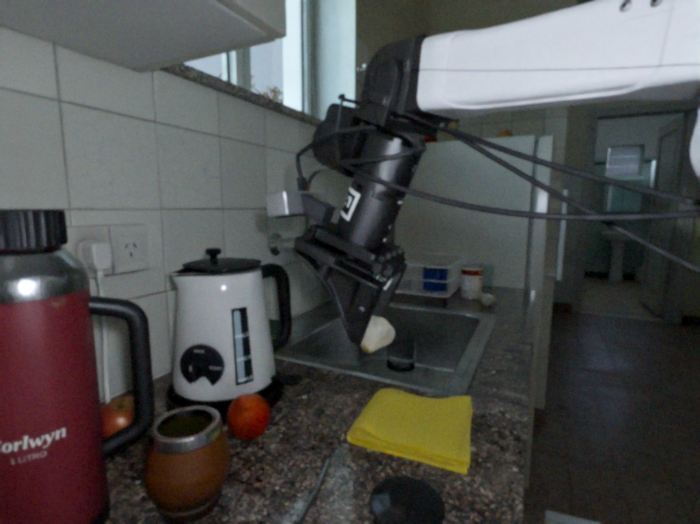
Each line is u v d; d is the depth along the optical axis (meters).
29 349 0.298
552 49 0.244
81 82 0.553
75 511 0.333
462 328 1.097
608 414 2.212
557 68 0.243
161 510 0.369
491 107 0.291
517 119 1.962
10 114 0.482
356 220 0.377
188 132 0.725
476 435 0.515
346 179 1.325
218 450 0.378
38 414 0.306
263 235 0.944
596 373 2.761
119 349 0.631
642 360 2.999
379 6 1.481
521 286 1.478
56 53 0.523
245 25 0.458
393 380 0.669
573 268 4.326
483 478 0.433
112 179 0.602
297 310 1.102
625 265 6.378
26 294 0.293
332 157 0.405
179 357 0.553
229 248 0.842
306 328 0.960
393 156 0.348
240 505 0.393
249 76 1.094
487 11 1.962
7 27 0.465
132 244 0.597
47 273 0.305
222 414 0.532
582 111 4.108
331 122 0.413
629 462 1.795
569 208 4.272
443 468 0.450
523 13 1.893
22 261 0.298
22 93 0.493
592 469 1.747
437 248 1.606
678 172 3.936
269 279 0.977
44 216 0.309
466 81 0.287
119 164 0.611
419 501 0.383
